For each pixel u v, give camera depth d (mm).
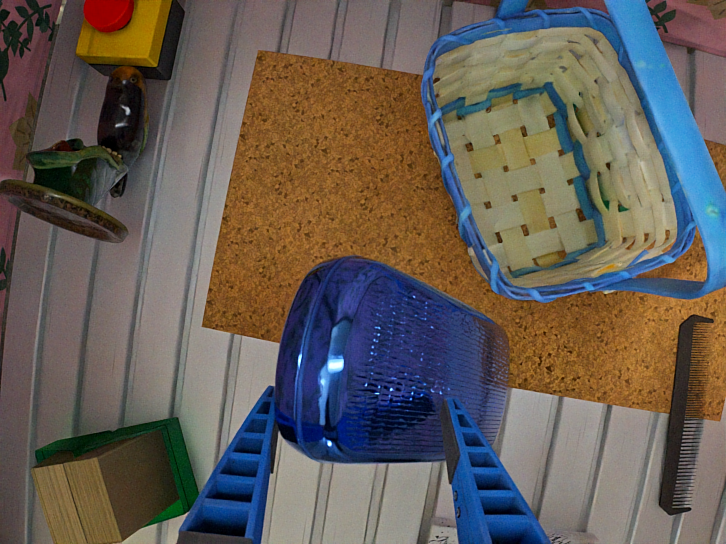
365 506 455
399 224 454
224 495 154
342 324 168
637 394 440
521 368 446
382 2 461
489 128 447
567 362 444
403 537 453
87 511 375
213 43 469
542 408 448
